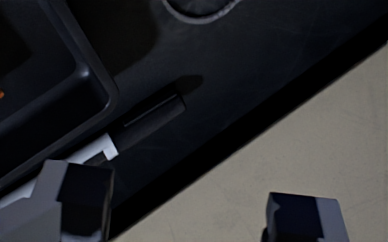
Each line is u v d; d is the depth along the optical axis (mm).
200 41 374
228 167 408
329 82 411
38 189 140
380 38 447
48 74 337
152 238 404
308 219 144
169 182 446
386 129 385
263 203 391
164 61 372
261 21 386
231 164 408
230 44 387
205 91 403
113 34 343
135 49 357
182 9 353
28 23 312
